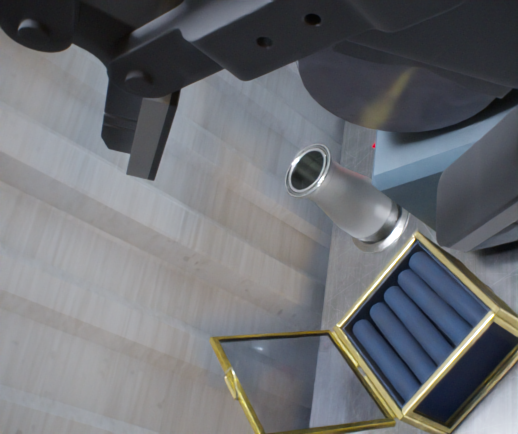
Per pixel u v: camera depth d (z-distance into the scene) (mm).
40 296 486
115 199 532
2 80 511
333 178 580
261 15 100
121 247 550
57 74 541
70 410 487
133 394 527
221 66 120
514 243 536
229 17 103
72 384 495
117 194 534
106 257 539
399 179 470
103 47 128
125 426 514
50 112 533
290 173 601
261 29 103
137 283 553
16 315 477
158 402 541
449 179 185
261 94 702
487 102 416
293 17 100
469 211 171
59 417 475
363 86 419
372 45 113
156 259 571
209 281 603
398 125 448
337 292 646
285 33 103
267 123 707
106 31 123
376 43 112
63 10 112
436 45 111
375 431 552
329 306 645
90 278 525
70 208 520
